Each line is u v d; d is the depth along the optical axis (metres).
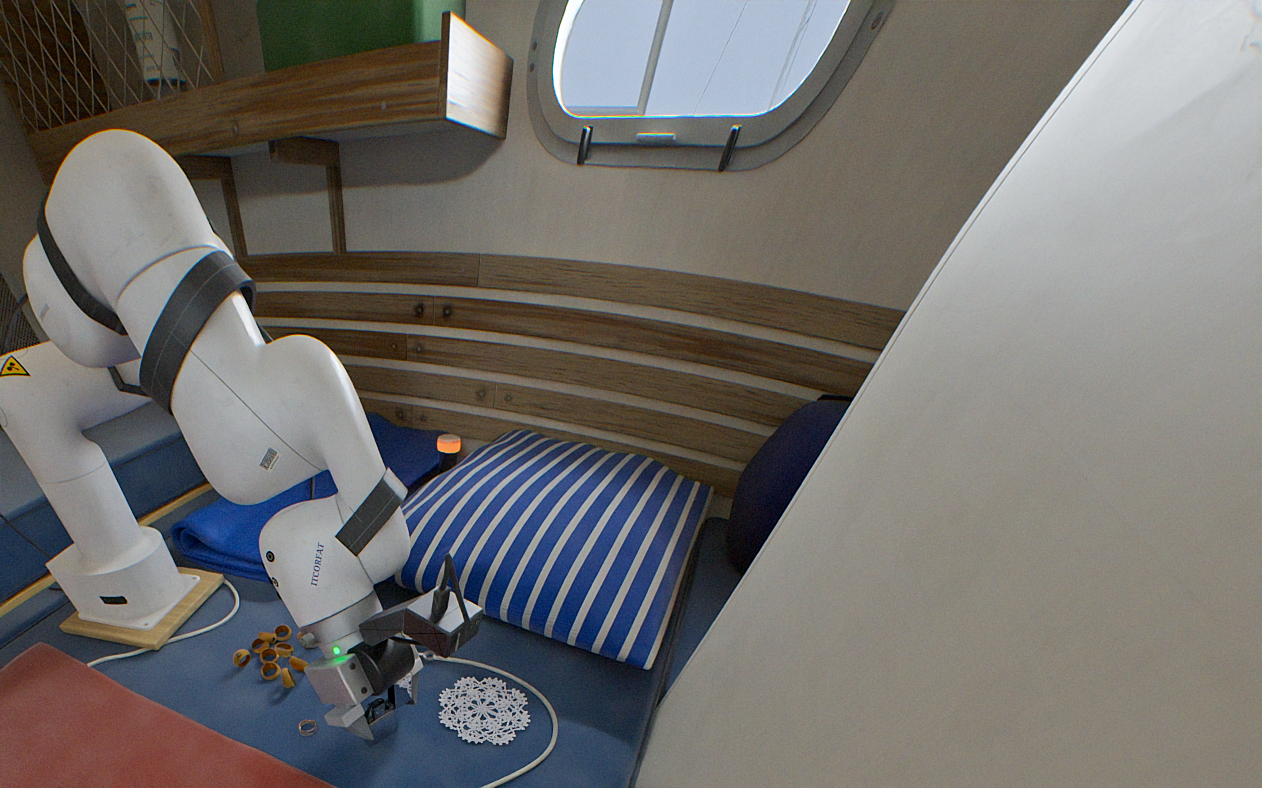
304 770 0.437
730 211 0.484
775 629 0.241
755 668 0.249
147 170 0.180
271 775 0.431
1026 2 0.334
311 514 0.311
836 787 0.135
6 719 0.477
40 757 0.445
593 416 0.751
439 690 0.499
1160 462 0.068
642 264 0.567
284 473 0.288
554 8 0.413
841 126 0.398
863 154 0.404
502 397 0.795
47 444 0.382
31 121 0.587
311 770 0.437
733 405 0.642
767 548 0.317
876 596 0.151
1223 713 0.050
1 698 0.497
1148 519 0.067
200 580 0.602
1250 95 0.086
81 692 0.499
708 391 0.644
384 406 0.908
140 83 0.616
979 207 0.167
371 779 0.431
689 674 0.411
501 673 0.511
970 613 0.103
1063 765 0.068
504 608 0.504
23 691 0.503
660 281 0.569
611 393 0.715
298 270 0.762
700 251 0.527
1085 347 0.091
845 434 0.237
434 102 0.411
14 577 0.589
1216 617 0.054
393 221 0.650
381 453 0.829
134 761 0.442
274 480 0.292
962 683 0.098
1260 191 0.074
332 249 0.718
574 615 0.469
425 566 0.528
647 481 0.597
